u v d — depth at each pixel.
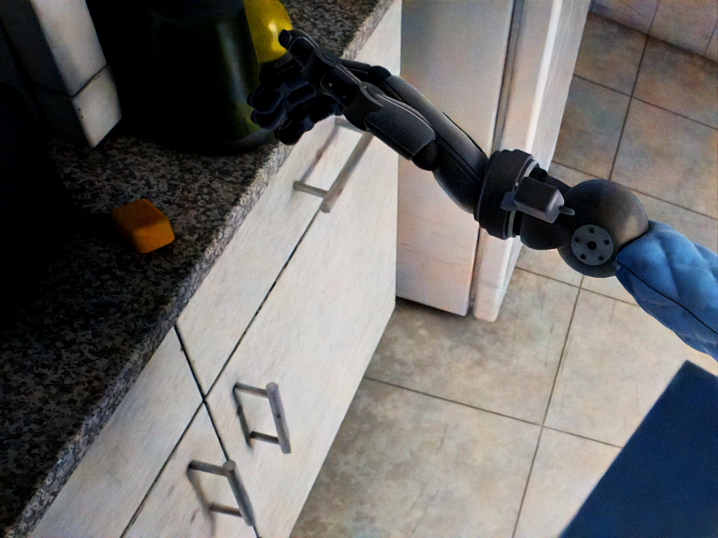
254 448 0.877
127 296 0.526
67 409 0.474
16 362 0.479
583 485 1.511
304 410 1.037
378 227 1.141
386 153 1.063
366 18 0.764
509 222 0.519
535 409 1.566
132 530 0.631
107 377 0.493
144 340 0.515
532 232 0.516
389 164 1.096
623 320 1.775
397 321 1.566
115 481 0.579
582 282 1.794
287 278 0.819
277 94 0.489
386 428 1.434
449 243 1.404
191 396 0.668
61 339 0.495
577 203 0.514
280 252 0.776
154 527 0.672
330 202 0.756
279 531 1.094
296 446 1.050
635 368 1.712
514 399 1.562
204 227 0.575
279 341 0.853
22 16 0.474
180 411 0.655
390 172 1.115
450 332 1.595
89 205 0.552
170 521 0.703
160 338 0.535
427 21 1.039
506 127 1.173
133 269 0.538
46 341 0.492
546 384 1.608
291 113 0.528
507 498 1.442
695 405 0.208
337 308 1.049
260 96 0.484
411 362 1.526
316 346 1.003
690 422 0.204
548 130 1.475
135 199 0.568
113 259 0.537
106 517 0.581
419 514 1.368
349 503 1.336
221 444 0.779
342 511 1.325
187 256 0.557
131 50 0.571
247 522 0.808
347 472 1.364
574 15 1.270
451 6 1.017
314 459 1.173
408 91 0.497
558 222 0.511
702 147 2.232
